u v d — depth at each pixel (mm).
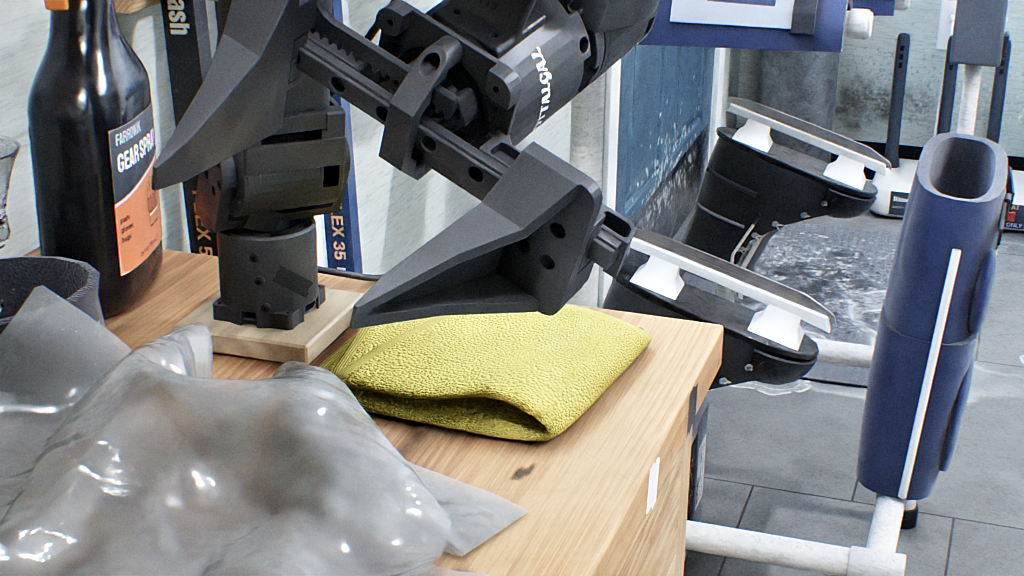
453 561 762
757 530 2367
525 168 506
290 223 979
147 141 1035
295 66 560
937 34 3774
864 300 3201
